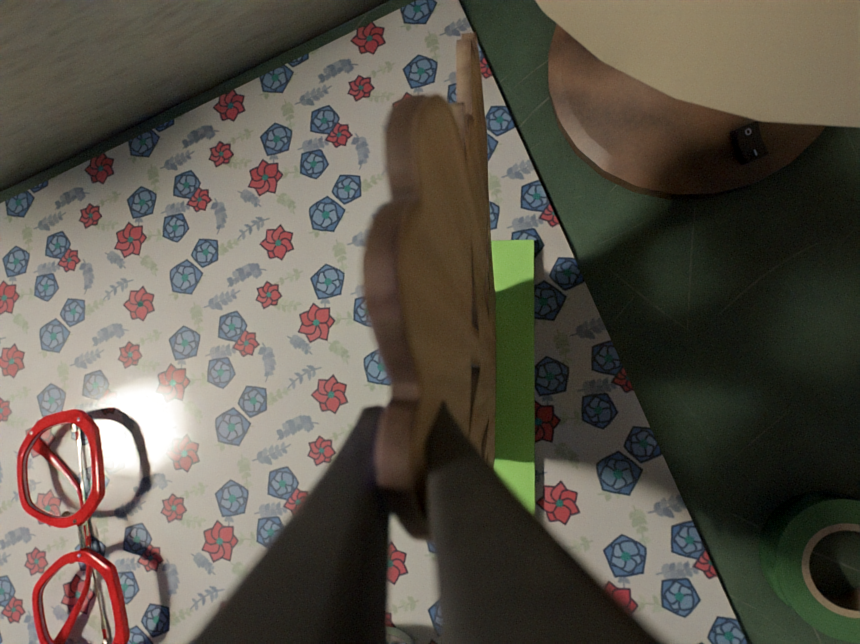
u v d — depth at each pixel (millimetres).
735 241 293
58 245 365
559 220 311
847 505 253
